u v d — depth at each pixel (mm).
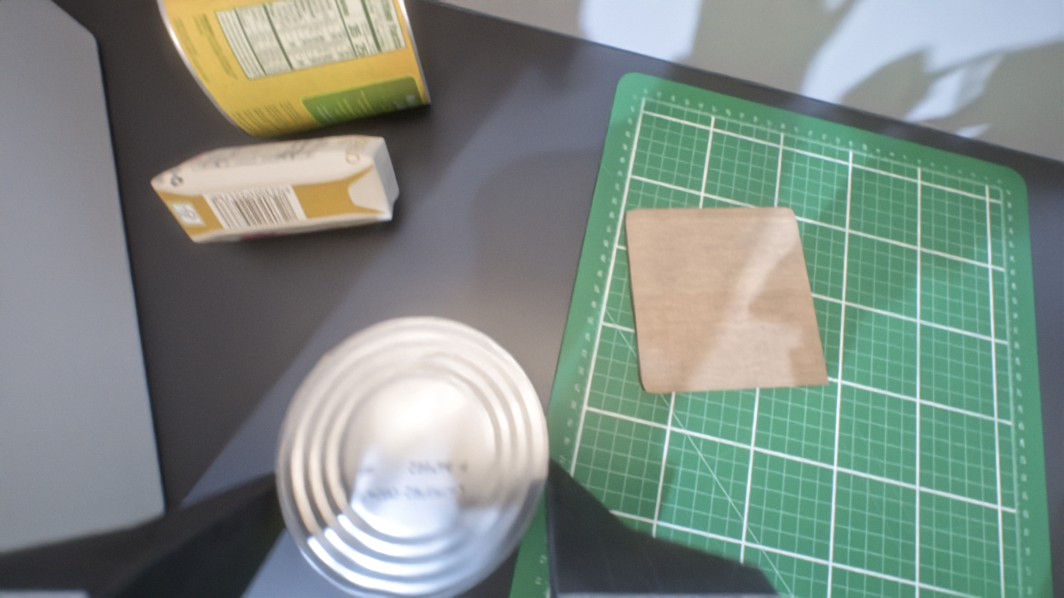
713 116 246
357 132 229
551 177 231
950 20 193
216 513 84
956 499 205
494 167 230
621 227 225
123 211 210
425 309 210
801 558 194
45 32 195
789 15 208
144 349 196
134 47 231
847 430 209
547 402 204
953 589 196
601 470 196
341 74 178
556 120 240
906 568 196
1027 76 210
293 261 210
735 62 244
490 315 211
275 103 179
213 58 161
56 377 152
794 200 237
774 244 225
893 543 199
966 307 230
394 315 208
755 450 204
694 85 252
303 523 96
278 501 101
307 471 99
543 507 191
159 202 212
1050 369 227
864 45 215
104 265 187
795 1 201
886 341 222
